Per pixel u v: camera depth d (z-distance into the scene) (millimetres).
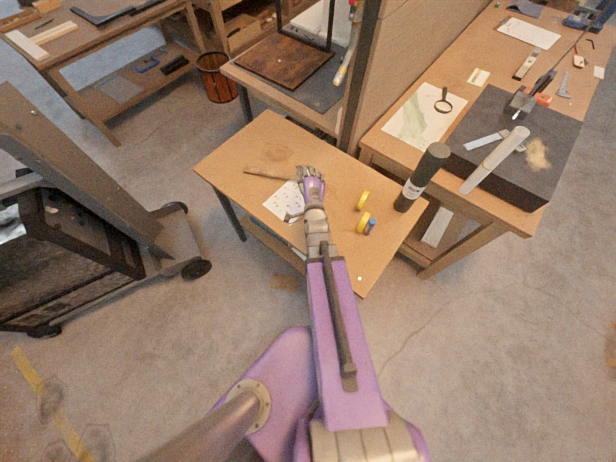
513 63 1378
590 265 1715
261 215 989
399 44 886
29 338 1499
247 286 1642
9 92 800
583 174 2065
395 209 1002
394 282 1657
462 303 1598
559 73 1339
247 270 1691
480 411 1346
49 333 1445
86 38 1652
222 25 2328
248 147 1149
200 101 2452
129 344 1486
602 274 1687
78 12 1728
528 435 1301
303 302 1598
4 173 2050
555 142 991
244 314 1564
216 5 2186
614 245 1782
